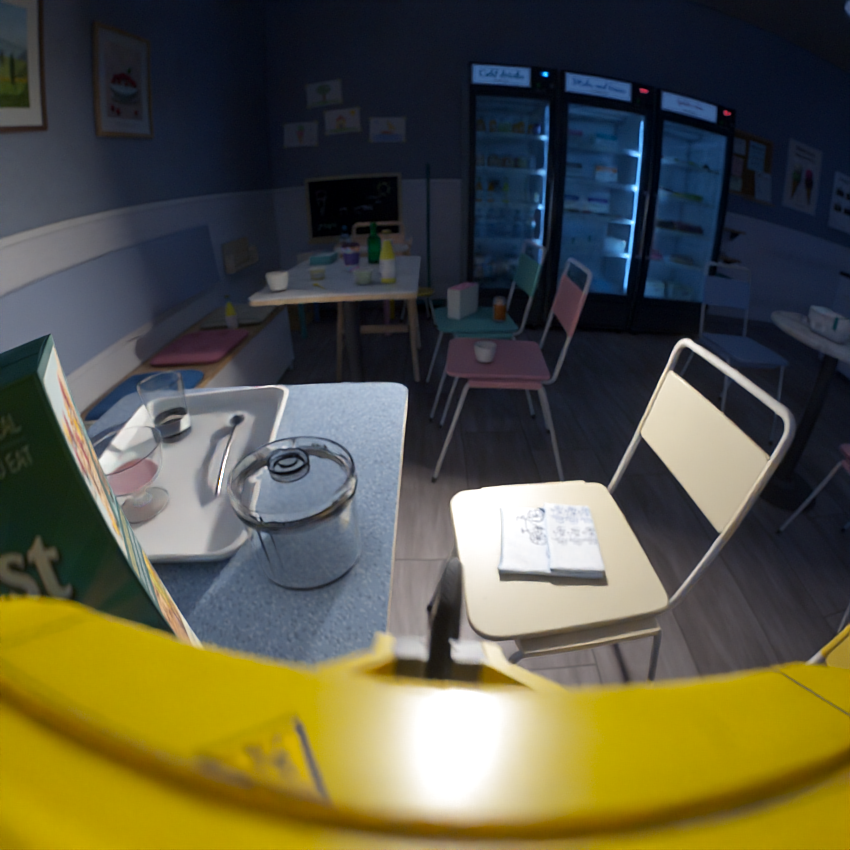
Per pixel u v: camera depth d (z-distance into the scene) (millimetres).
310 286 1496
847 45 1727
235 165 2554
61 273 1151
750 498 553
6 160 803
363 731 55
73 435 122
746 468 571
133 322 1604
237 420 653
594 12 2395
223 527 457
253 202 2941
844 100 2358
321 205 3365
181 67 1638
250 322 2083
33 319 1041
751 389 574
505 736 56
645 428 854
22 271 999
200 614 359
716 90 2642
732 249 3466
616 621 657
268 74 2731
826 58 2133
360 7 2443
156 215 1757
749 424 2105
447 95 2896
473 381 1472
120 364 1574
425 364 2744
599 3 2339
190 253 2049
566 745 54
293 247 3587
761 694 61
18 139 822
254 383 2057
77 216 1224
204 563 414
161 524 456
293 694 63
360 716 59
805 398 2422
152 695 52
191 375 1483
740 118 2750
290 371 2696
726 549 1346
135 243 1629
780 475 1592
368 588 396
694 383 2553
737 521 574
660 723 57
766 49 2289
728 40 2331
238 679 64
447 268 3714
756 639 1019
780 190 3071
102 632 67
